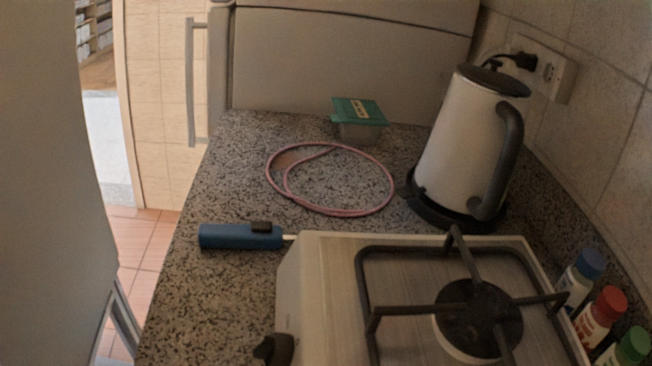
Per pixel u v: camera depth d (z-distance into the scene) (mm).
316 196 554
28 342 297
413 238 385
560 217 479
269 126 728
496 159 463
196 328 339
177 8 1264
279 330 326
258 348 276
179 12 1275
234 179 564
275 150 652
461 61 792
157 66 1392
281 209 518
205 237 424
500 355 240
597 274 335
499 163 402
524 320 295
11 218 294
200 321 348
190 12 1281
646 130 322
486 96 432
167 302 359
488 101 433
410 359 259
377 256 354
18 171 308
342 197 560
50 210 385
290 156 641
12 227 296
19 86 291
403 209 553
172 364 299
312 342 268
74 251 452
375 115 693
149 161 1646
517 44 581
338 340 270
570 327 288
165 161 1652
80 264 469
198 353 316
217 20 712
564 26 481
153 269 1474
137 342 735
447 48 773
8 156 286
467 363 256
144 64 1380
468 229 504
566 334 278
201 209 495
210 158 606
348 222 513
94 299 510
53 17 330
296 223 498
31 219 338
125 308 695
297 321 294
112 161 2108
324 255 347
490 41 739
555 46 513
